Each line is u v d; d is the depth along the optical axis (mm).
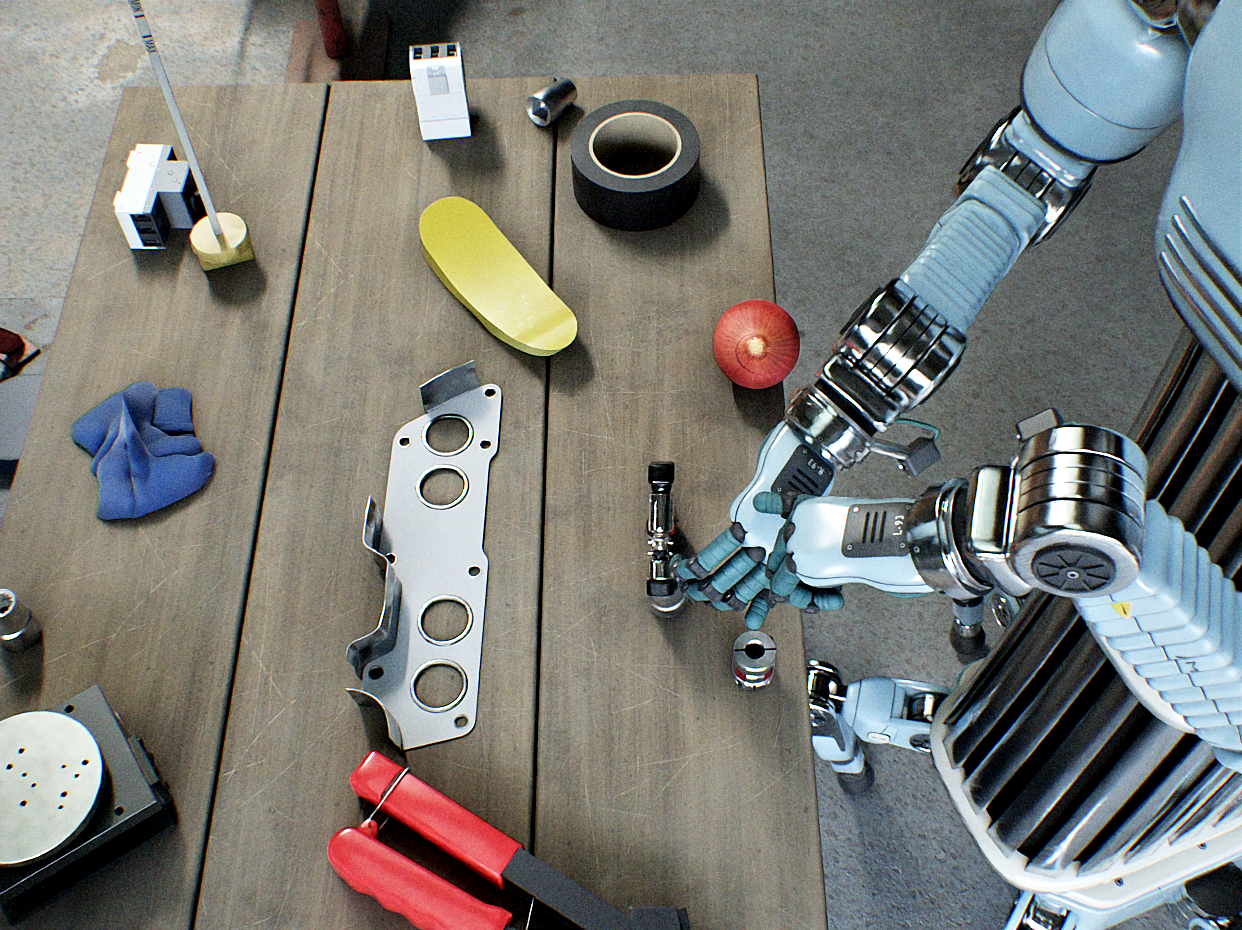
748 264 1250
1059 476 720
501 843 936
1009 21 2641
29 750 935
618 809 976
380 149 1338
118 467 1119
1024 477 740
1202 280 933
